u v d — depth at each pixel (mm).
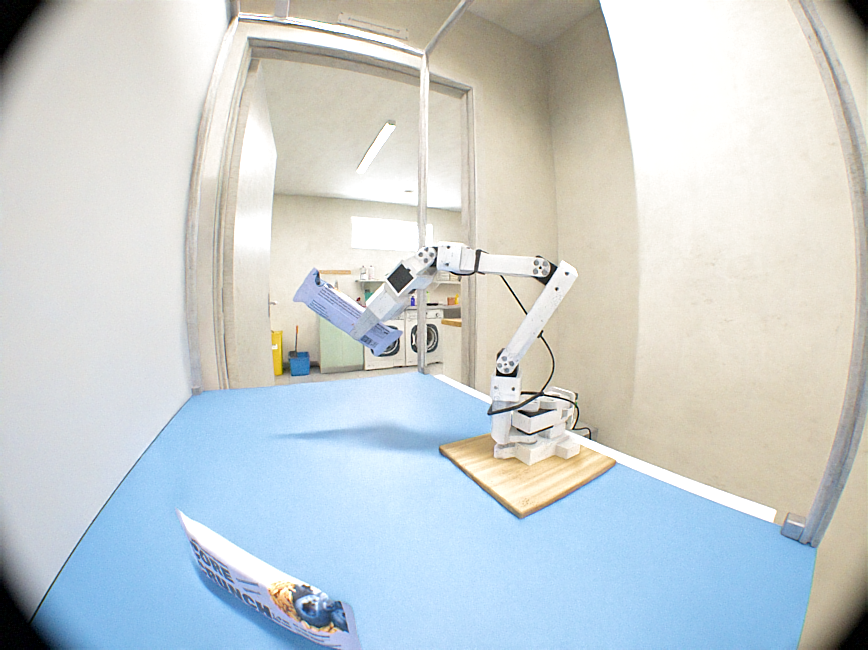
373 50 971
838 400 297
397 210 4877
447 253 355
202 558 142
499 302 1350
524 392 390
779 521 357
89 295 211
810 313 354
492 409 357
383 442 427
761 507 196
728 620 102
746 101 394
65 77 108
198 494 249
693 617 116
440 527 250
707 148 502
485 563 204
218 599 137
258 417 481
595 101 1187
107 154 210
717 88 441
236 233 953
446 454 384
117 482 219
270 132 1403
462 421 509
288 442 403
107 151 209
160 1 196
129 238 295
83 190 181
